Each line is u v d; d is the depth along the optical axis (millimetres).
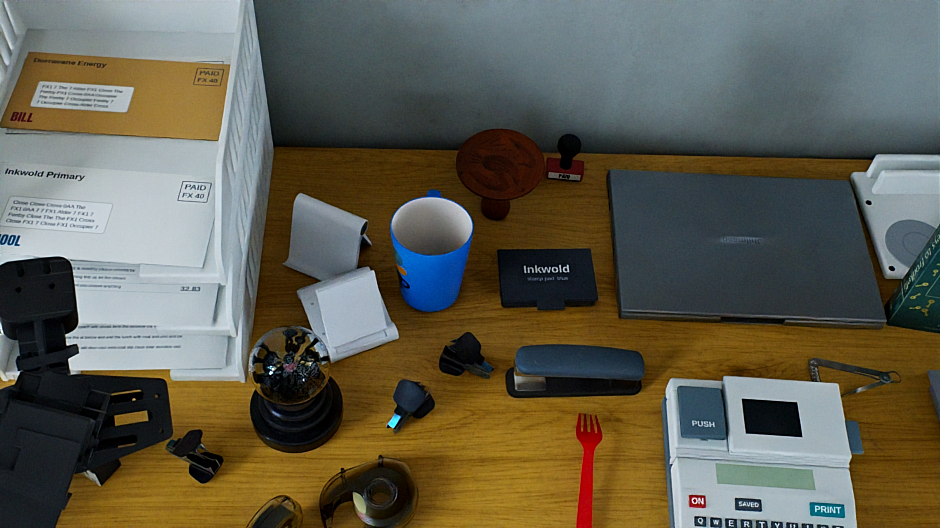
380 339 1155
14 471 578
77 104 1082
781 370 1183
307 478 1069
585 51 1248
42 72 1106
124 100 1090
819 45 1251
